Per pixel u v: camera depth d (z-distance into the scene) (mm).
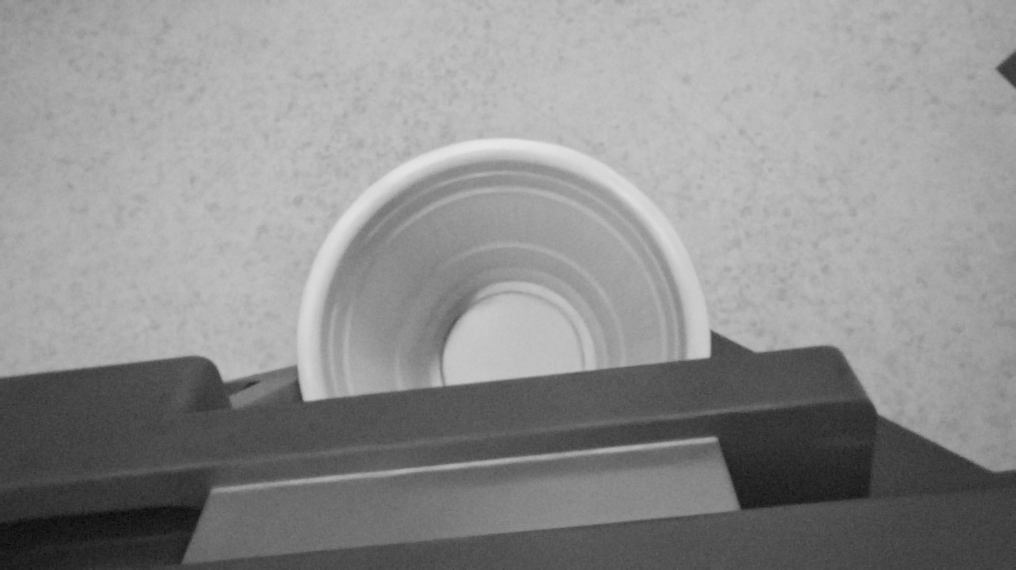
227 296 473
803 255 473
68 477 69
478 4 516
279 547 63
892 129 491
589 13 513
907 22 508
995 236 474
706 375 70
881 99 496
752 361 70
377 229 114
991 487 56
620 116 496
